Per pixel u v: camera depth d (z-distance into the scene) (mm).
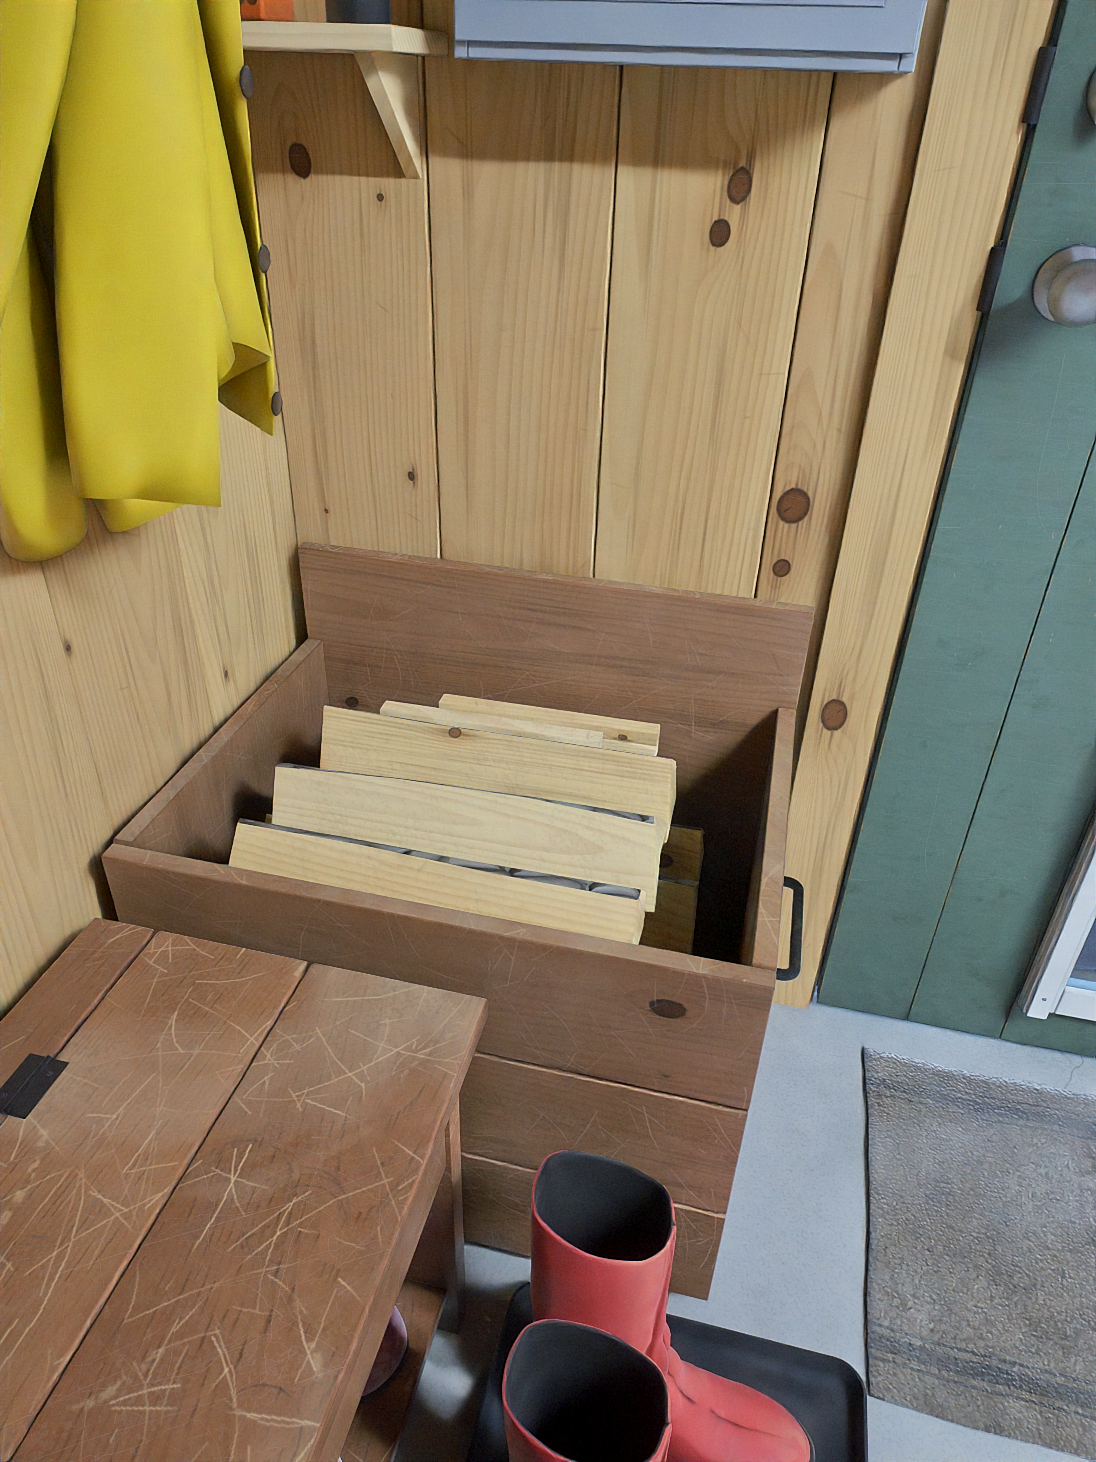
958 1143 1232
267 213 1023
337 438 1135
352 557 1161
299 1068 751
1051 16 799
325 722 1081
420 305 1035
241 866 913
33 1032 771
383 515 1173
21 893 835
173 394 639
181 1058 755
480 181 960
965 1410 980
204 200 597
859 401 984
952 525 1014
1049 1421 974
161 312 614
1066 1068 1337
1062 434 946
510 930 828
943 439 969
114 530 783
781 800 984
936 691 1113
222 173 644
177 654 1007
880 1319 1050
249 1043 768
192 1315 600
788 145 886
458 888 876
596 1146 943
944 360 933
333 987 818
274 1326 596
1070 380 921
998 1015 1337
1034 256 876
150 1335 590
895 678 1132
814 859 1268
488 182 959
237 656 1125
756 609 1077
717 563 1107
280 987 816
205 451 661
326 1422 558
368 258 1023
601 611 1122
